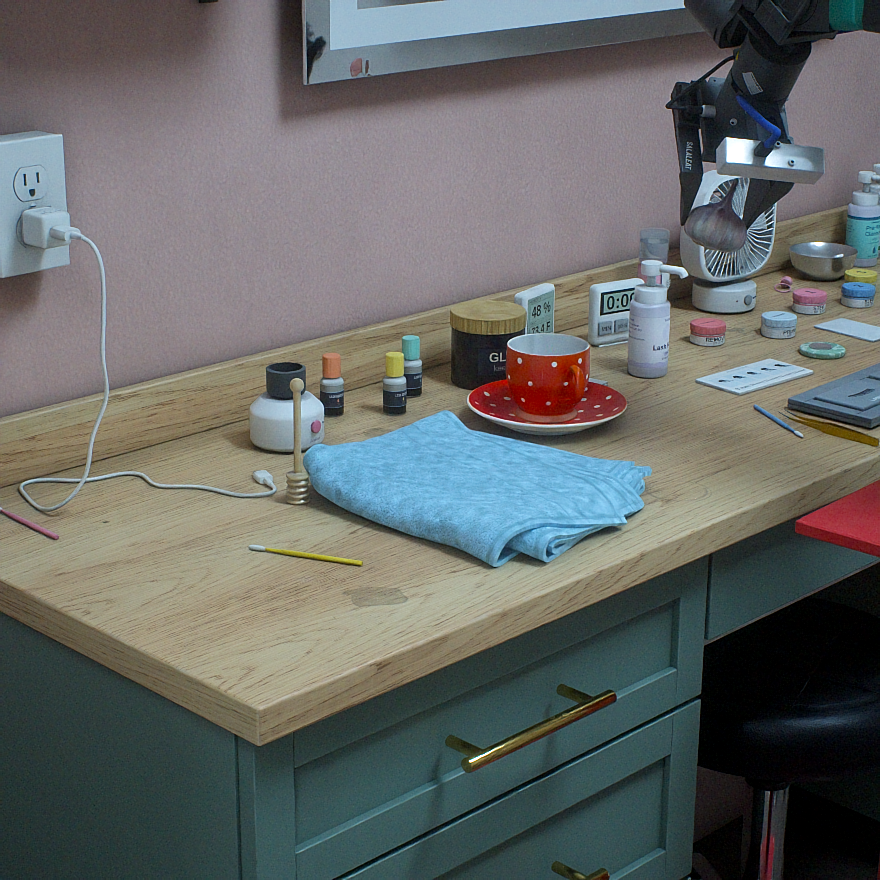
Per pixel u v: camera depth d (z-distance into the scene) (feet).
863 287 7.587
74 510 5.443
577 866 5.485
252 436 5.942
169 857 4.758
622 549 5.191
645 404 6.397
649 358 6.644
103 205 5.693
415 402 6.404
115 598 4.862
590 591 5.059
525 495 5.281
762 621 7.280
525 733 4.903
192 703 4.472
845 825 8.728
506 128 6.839
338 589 4.924
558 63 6.952
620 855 5.627
